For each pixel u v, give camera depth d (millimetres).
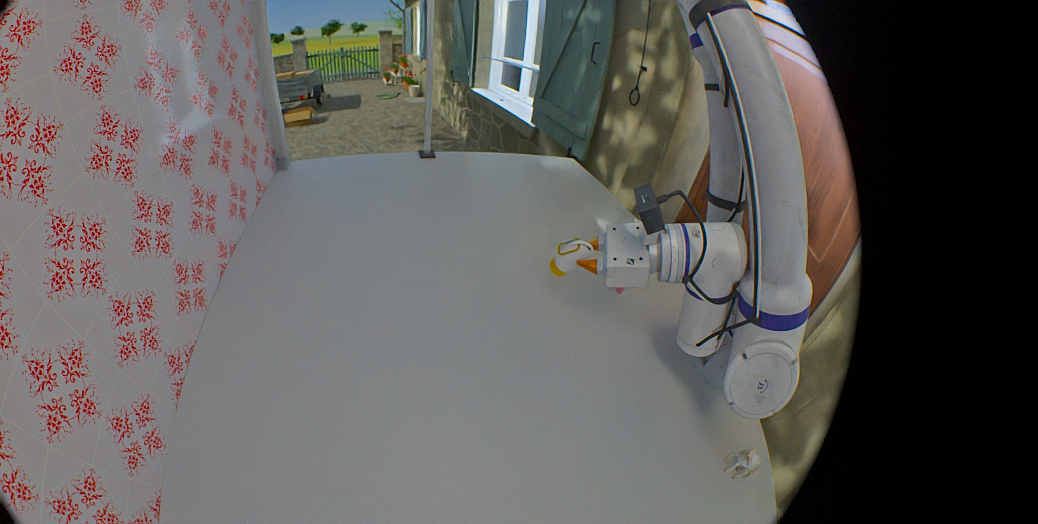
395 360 457
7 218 86
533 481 292
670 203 974
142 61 265
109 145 245
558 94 1381
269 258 643
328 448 346
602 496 246
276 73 7478
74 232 197
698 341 280
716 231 240
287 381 423
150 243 359
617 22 778
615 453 292
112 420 209
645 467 256
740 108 120
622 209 806
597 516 224
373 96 5884
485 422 371
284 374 433
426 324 508
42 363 121
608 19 760
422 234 698
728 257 219
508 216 754
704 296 252
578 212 779
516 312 520
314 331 498
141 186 330
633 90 849
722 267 229
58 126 142
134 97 274
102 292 245
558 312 513
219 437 337
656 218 284
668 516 169
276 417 376
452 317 518
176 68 361
